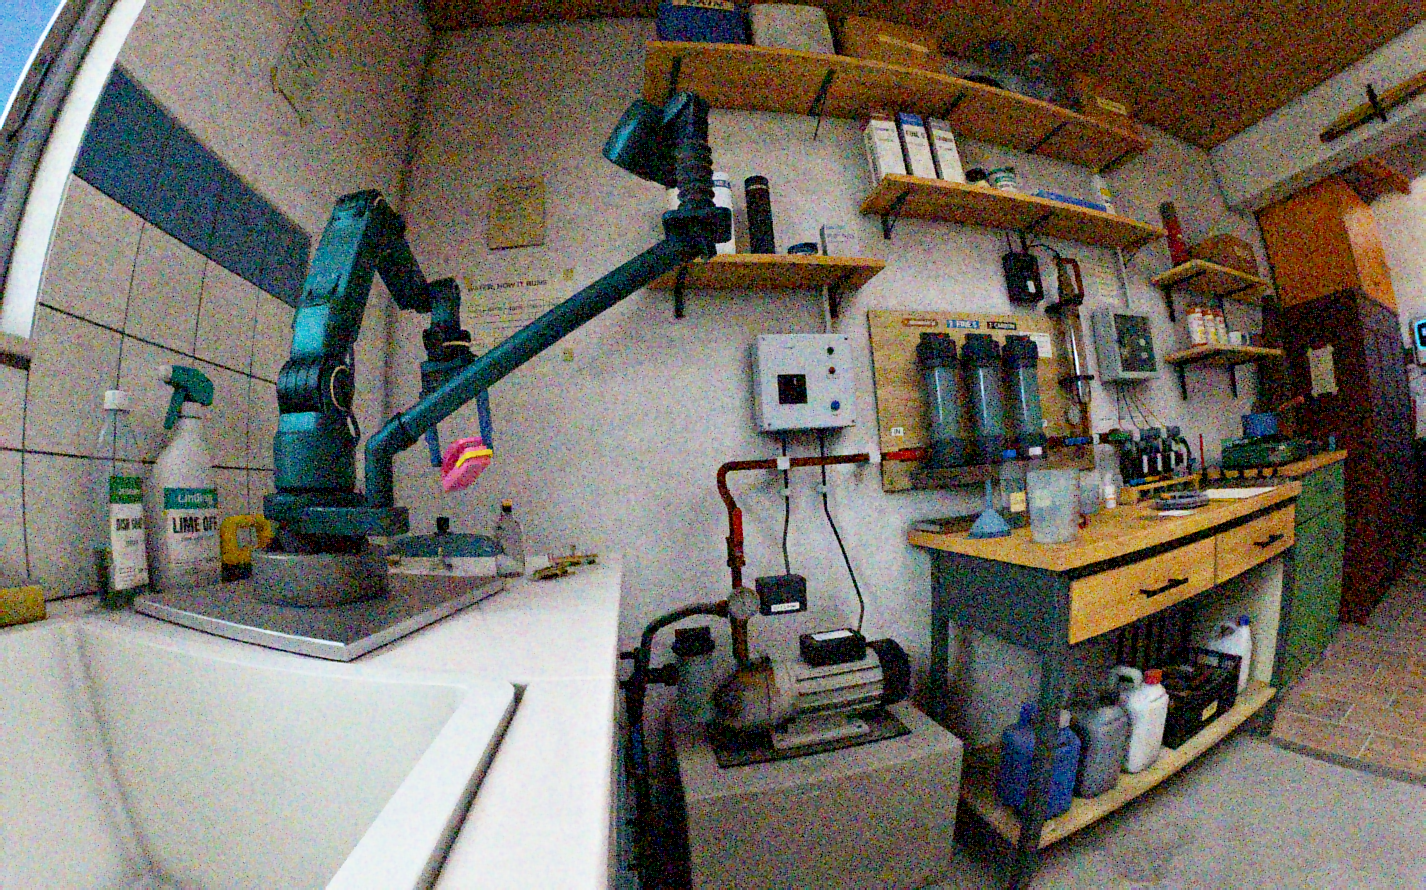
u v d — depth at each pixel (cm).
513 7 139.1
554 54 146.8
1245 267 150.5
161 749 23.4
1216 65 127.1
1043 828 83.6
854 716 114.4
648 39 151.1
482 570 74.2
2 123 19.7
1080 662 147.5
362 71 100.7
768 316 145.4
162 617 32.0
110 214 36.7
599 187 143.7
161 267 48.2
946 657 125.5
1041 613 88.4
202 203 55.0
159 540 41.2
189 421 47.6
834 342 136.9
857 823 92.1
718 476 130.1
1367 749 52.0
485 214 139.1
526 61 145.5
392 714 27.2
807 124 153.9
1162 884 62.3
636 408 138.7
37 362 27.7
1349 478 131.8
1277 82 117.8
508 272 138.3
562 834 15.2
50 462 29.7
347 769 26.1
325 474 45.1
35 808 11.3
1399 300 208.7
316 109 84.2
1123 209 170.1
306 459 44.1
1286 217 169.4
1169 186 177.9
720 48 123.8
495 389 134.9
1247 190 168.5
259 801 24.5
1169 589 82.5
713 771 99.0
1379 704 62.9
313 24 74.5
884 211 150.6
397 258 64.7
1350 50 72.6
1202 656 136.4
